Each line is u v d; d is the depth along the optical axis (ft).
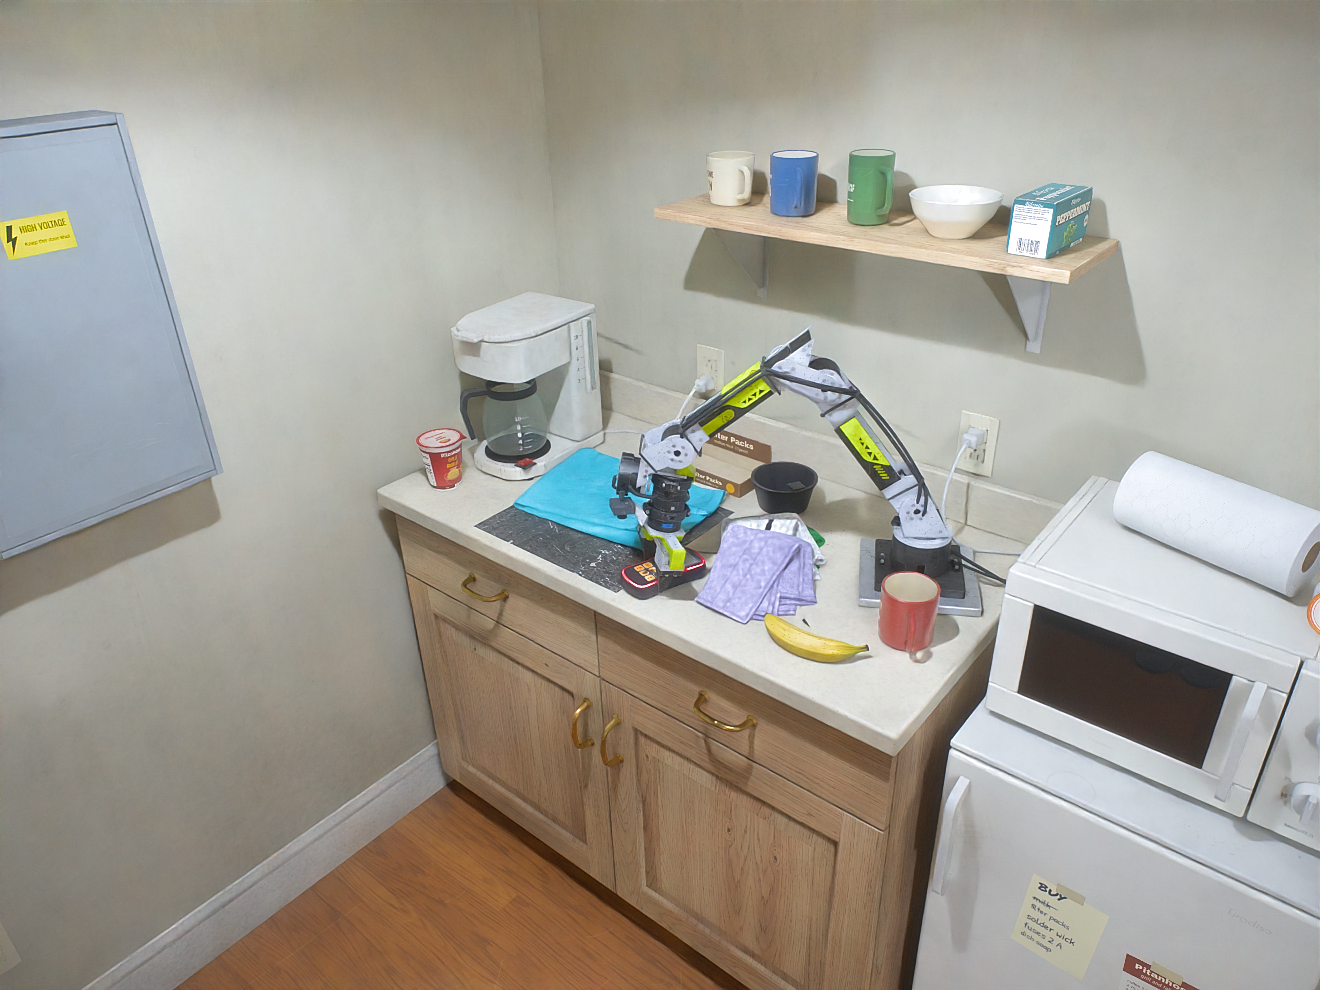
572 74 6.531
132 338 4.787
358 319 6.131
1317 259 4.222
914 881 5.342
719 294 6.453
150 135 4.874
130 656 5.601
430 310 6.549
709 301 6.532
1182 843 3.908
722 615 5.049
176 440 5.112
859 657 4.709
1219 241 4.438
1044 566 4.192
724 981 6.396
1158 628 3.851
